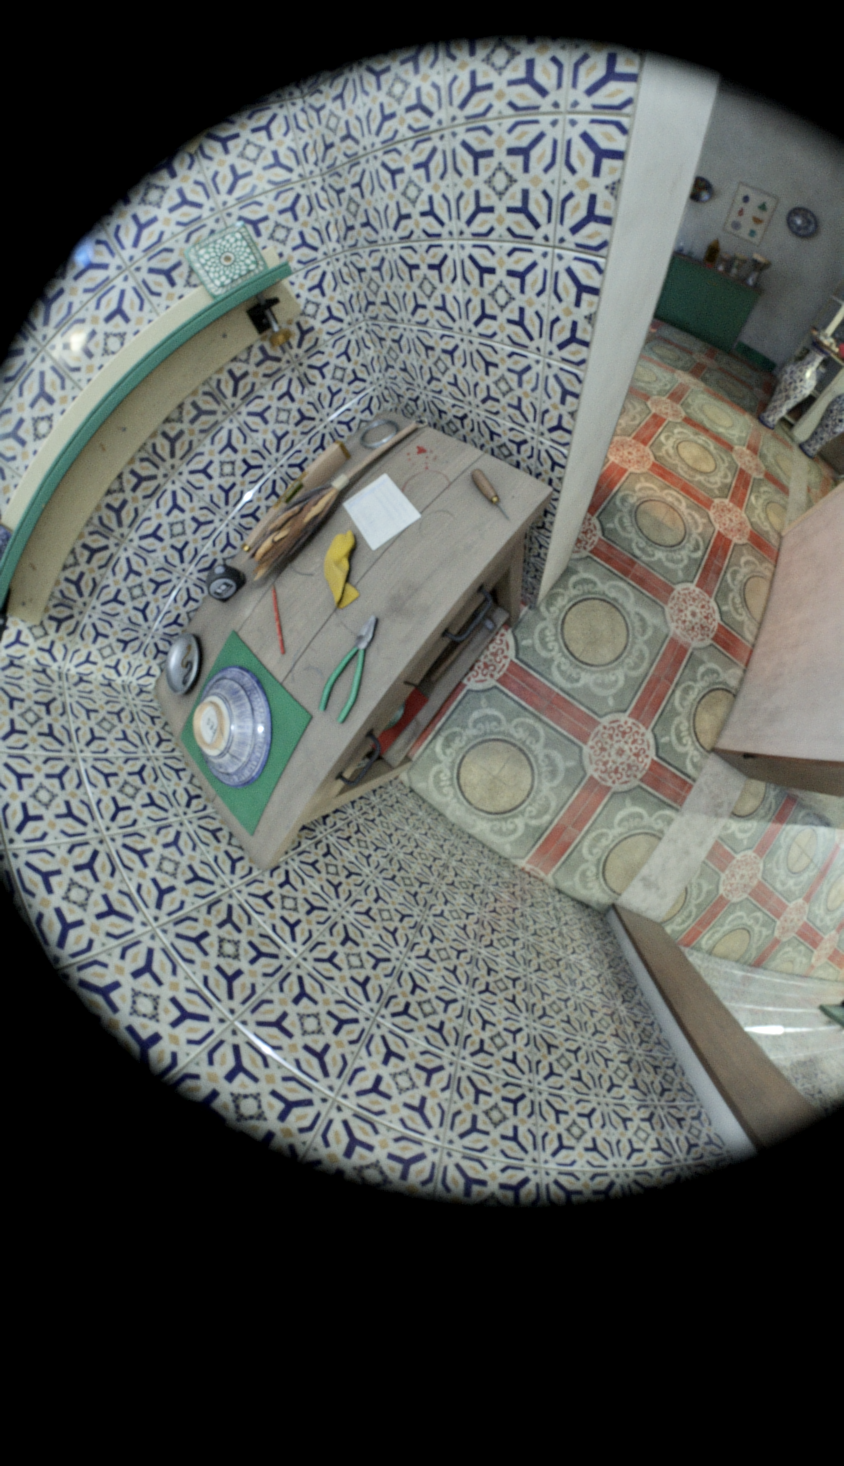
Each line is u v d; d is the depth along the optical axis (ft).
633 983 1.671
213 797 1.098
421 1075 0.420
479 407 1.601
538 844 3.329
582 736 3.763
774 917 2.737
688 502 4.957
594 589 4.370
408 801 3.171
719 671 4.041
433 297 1.004
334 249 0.780
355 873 1.576
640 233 0.550
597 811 3.468
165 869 0.559
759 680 3.579
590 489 2.603
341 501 1.670
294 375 1.216
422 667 1.796
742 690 3.855
